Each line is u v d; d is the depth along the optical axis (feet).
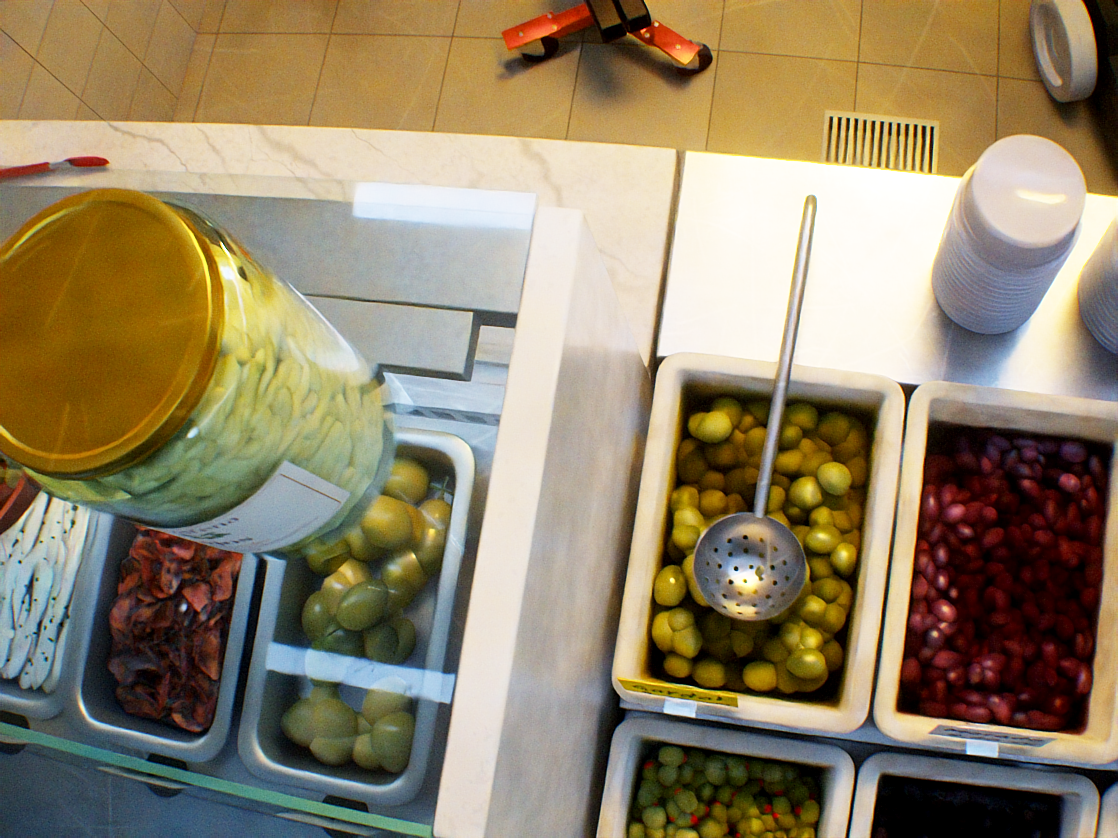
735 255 3.499
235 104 7.402
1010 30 6.584
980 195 2.775
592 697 3.194
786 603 3.119
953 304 3.272
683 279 3.512
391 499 3.429
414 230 2.453
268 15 7.512
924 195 3.435
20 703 3.607
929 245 3.400
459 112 7.089
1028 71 6.511
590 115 6.930
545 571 2.388
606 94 6.942
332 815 2.209
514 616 2.202
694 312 3.484
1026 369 3.273
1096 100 6.203
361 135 3.812
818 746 3.223
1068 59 5.938
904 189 3.450
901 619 3.067
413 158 3.759
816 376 3.247
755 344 3.431
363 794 3.270
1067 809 3.162
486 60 7.136
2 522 2.272
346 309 2.446
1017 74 6.519
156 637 3.581
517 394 2.292
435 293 2.414
